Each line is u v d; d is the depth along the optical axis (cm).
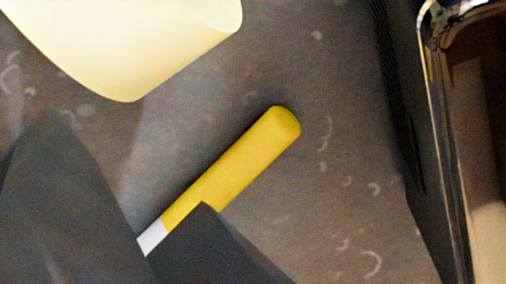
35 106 27.8
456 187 24.8
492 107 23.4
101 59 19.9
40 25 19.3
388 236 33.8
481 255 26.4
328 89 29.6
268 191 31.5
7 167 14.7
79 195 11.6
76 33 19.4
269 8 27.5
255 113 29.6
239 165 29.5
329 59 29.0
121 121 28.7
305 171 31.3
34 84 27.4
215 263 15.2
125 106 28.5
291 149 30.7
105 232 10.9
